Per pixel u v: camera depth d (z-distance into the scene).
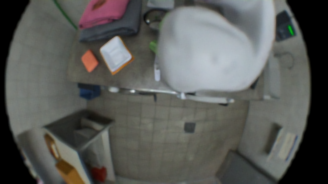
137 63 0.349
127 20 0.292
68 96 0.872
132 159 1.297
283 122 0.382
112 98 1.305
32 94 0.291
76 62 0.343
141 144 1.305
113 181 1.095
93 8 0.223
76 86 1.033
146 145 1.306
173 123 1.318
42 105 0.427
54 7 0.233
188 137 1.320
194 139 1.322
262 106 0.973
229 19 0.071
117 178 1.155
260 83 0.362
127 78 0.347
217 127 1.332
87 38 0.334
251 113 1.238
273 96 0.623
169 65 0.061
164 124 1.316
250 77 0.058
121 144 1.298
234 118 1.341
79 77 0.343
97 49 0.346
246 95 0.358
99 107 1.298
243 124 1.346
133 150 1.300
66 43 0.697
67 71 0.341
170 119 1.318
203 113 1.329
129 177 1.288
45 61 0.441
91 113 1.293
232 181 0.744
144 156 1.302
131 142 1.302
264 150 0.588
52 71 0.569
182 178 1.308
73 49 0.343
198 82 0.061
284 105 0.438
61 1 0.231
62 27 0.540
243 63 0.052
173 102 1.321
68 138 0.769
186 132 1.319
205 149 1.324
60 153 0.394
